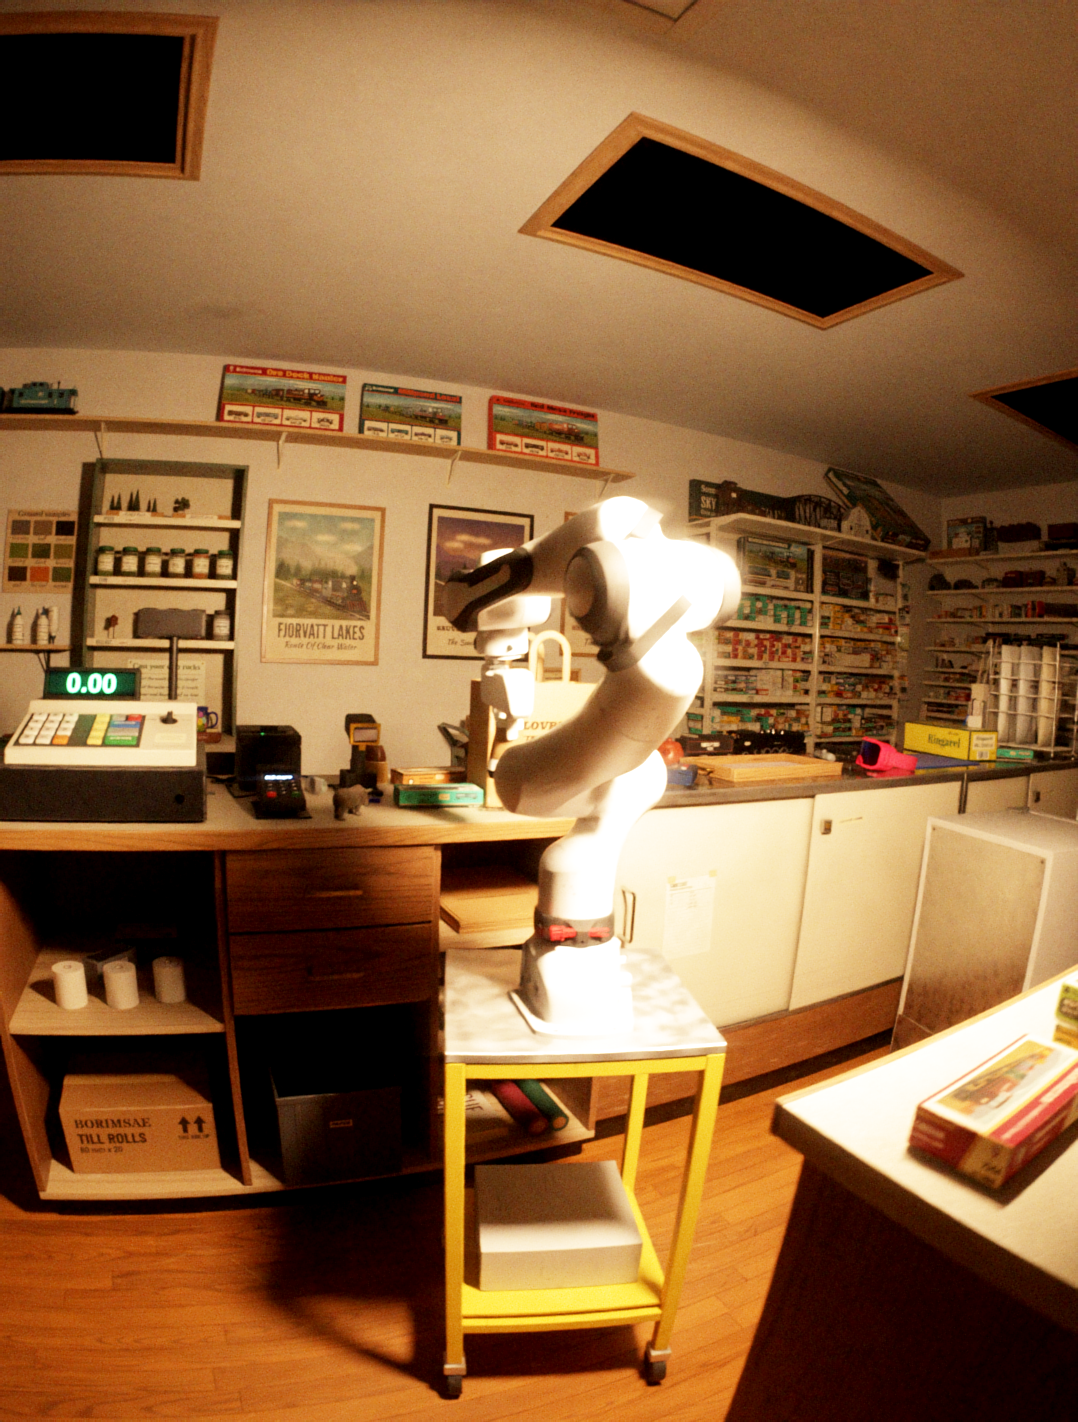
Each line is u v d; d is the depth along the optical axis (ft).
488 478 12.634
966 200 5.446
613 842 3.518
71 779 4.044
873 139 4.911
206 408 10.722
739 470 14.699
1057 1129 1.405
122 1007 4.416
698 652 13.902
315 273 8.181
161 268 7.664
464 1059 3.036
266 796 4.684
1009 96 3.854
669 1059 3.126
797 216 6.384
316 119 5.183
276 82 4.615
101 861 5.665
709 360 10.602
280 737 5.591
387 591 12.096
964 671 16.045
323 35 4.108
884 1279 1.372
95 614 10.247
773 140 5.219
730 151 5.457
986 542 16.111
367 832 4.629
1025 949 5.125
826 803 6.573
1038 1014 2.138
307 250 7.591
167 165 5.557
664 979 3.885
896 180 5.430
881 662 15.359
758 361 10.422
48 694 4.753
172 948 5.308
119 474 10.219
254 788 5.536
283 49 4.217
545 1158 5.625
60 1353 2.831
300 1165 4.595
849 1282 1.468
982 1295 1.116
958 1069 1.863
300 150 5.633
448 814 5.162
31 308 8.158
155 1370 2.937
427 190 6.444
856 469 15.770
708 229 6.894
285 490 11.330
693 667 2.867
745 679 13.926
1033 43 3.191
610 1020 3.287
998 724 9.612
